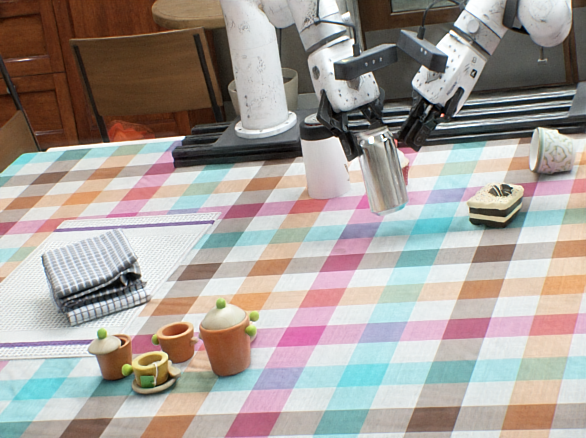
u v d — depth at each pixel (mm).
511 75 6074
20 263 2948
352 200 2925
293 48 6164
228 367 2361
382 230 2770
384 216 2827
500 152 3008
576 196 2749
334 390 2272
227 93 6297
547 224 2663
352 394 2251
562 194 2768
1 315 2735
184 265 2793
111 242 2730
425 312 2446
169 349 2433
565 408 2110
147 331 2572
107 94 4148
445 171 2971
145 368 2352
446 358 2297
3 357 2578
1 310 2755
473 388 2203
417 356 2319
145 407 2333
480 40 2663
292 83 5909
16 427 2353
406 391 2230
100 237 2770
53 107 6100
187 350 2438
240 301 2610
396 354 2337
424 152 3084
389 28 6147
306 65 6171
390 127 3149
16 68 6082
